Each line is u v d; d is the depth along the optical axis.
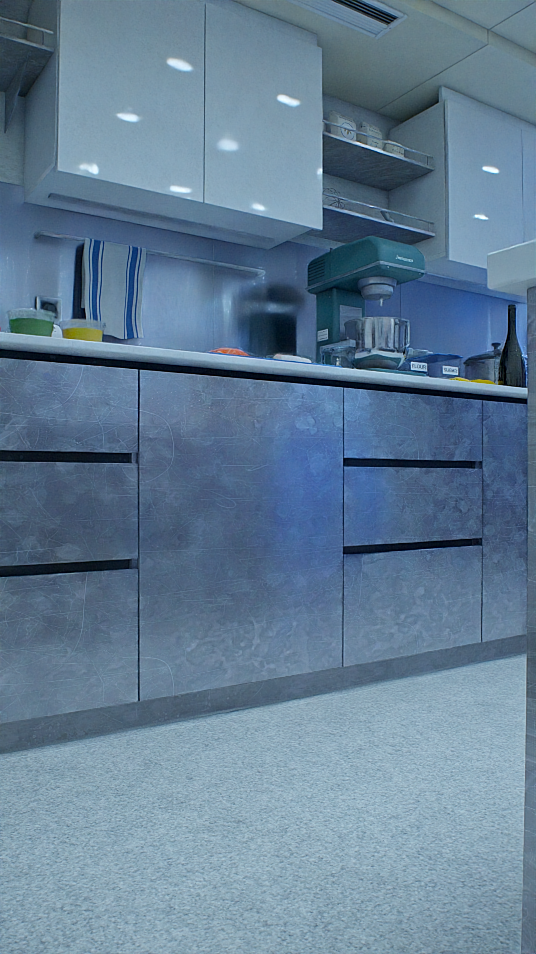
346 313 2.632
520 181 3.043
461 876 1.116
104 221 2.418
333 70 2.738
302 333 2.852
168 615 1.813
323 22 2.441
